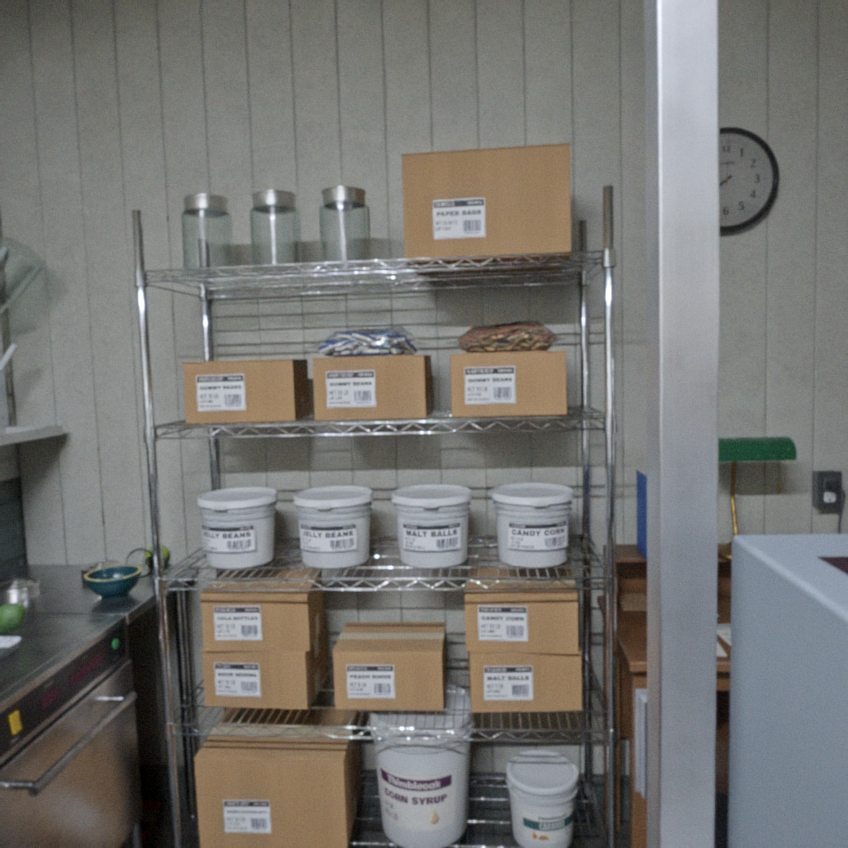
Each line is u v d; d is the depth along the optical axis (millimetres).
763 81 2048
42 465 2341
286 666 1942
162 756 2395
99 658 1706
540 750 2073
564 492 1924
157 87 2200
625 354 2149
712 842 688
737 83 2054
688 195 638
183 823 2320
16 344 2313
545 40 2090
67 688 1573
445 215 1772
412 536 1867
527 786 1899
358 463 2248
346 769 1976
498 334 1836
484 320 2177
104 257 2262
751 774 637
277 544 2295
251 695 1961
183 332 2261
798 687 537
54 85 2228
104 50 2204
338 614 2297
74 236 2265
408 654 1914
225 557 1918
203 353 2261
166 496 2313
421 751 1896
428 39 2119
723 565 2161
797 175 2062
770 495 2147
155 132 2213
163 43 2187
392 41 2128
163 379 2280
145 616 2356
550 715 2266
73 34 2209
